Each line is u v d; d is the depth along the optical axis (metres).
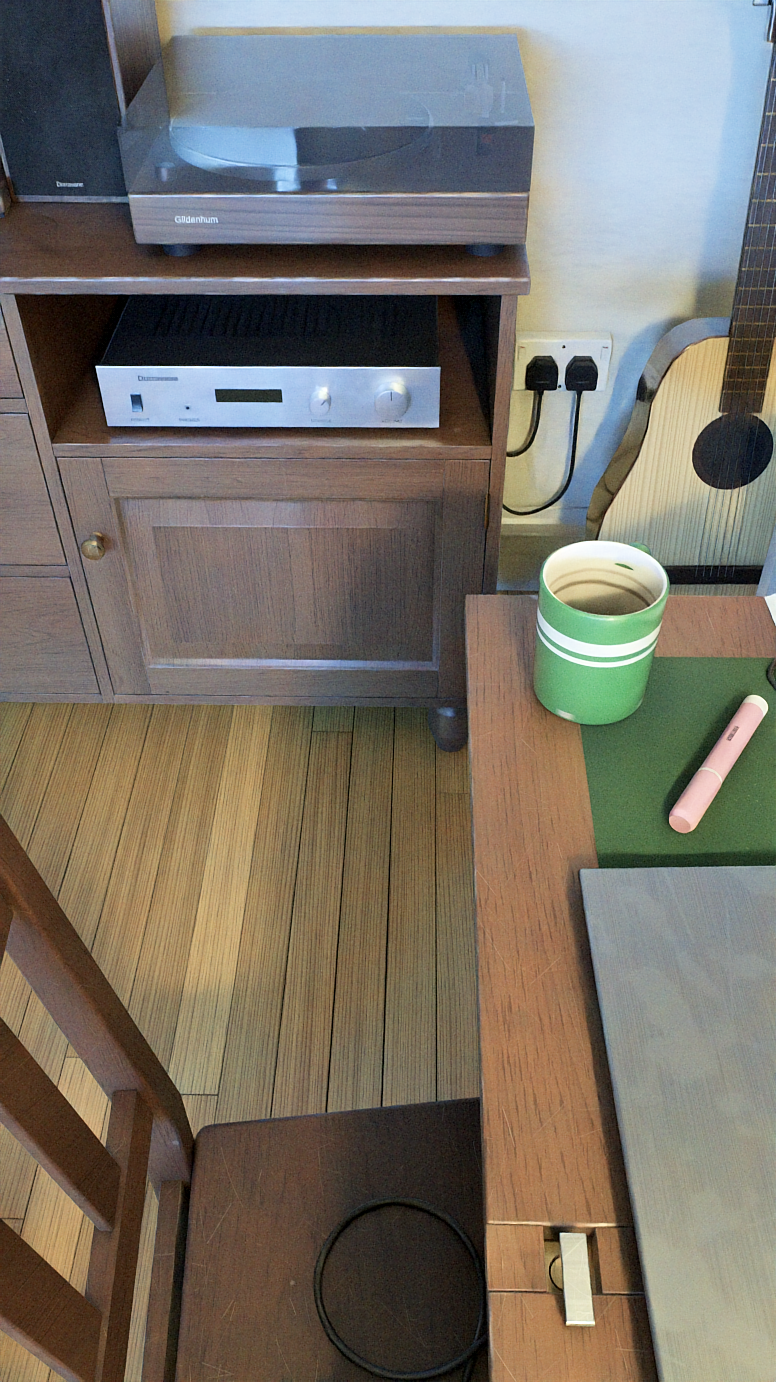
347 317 1.404
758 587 1.480
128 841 1.641
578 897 0.642
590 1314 0.475
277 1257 0.792
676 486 1.531
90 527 1.442
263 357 1.331
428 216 1.179
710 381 1.453
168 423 1.365
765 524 1.559
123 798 1.701
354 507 1.417
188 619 1.546
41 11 1.204
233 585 1.503
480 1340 0.743
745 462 1.511
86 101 1.264
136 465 1.375
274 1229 0.805
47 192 1.337
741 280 1.379
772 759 0.716
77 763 1.754
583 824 0.681
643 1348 0.475
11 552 1.473
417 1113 0.867
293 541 1.450
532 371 1.705
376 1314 0.764
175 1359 0.801
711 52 1.451
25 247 1.259
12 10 1.205
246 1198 0.821
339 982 1.469
